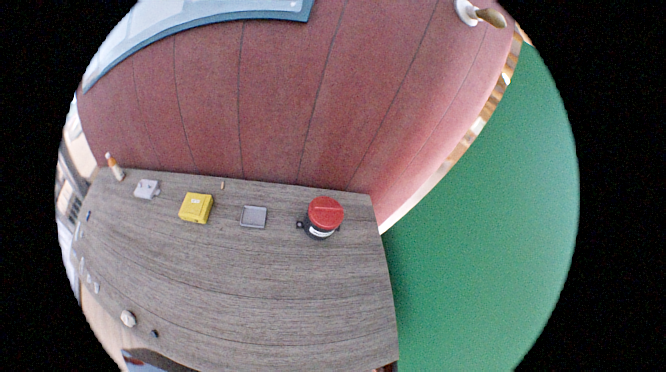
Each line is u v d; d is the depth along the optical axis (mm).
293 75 288
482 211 249
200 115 326
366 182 590
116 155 308
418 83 289
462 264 280
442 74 252
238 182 500
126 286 165
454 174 343
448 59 212
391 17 166
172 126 325
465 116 337
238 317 270
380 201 699
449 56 204
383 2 137
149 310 173
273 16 164
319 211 397
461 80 247
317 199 421
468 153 292
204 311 249
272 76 285
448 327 243
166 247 300
